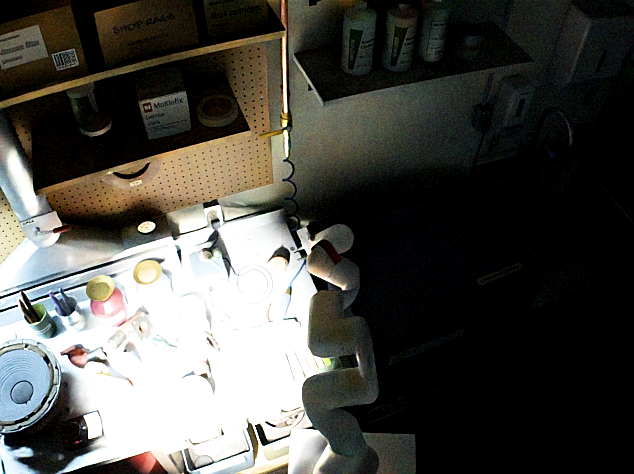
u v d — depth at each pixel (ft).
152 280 5.795
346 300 4.587
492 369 9.265
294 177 6.726
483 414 8.785
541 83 7.190
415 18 4.829
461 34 5.259
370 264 6.553
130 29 3.682
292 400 5.727
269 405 5.599
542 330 9.764
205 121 4.706
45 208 4.971
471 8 5.759
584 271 7.560
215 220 6.433
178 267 6.407
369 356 4.100
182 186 5.953
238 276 6.476
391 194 7.760
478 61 5.477
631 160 8.104
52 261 5.410
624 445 8.541
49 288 5.699
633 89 8.145
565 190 8.718
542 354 9.480
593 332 9.795
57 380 5.071
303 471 5.550
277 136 6.115
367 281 6.411
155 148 4.556
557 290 7.711
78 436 5.120
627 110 8.536
